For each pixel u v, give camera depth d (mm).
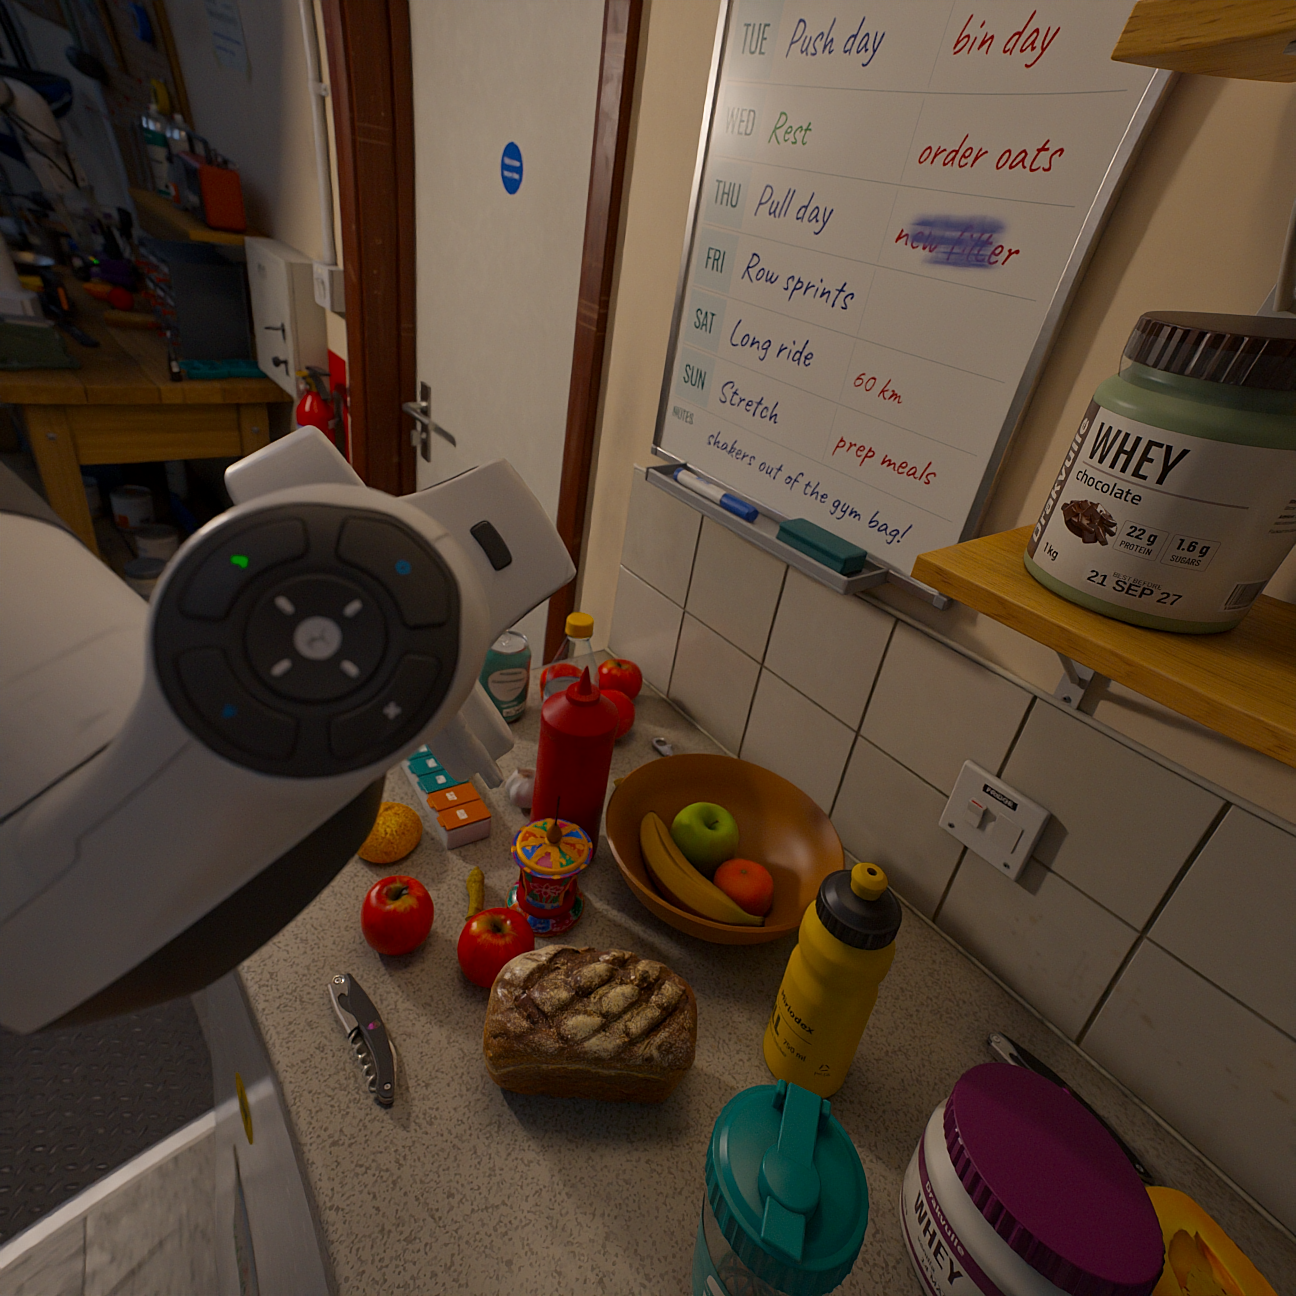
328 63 1612
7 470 262
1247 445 485
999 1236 575
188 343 2271
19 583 233
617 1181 648
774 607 996
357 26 1562
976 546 634
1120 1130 758
